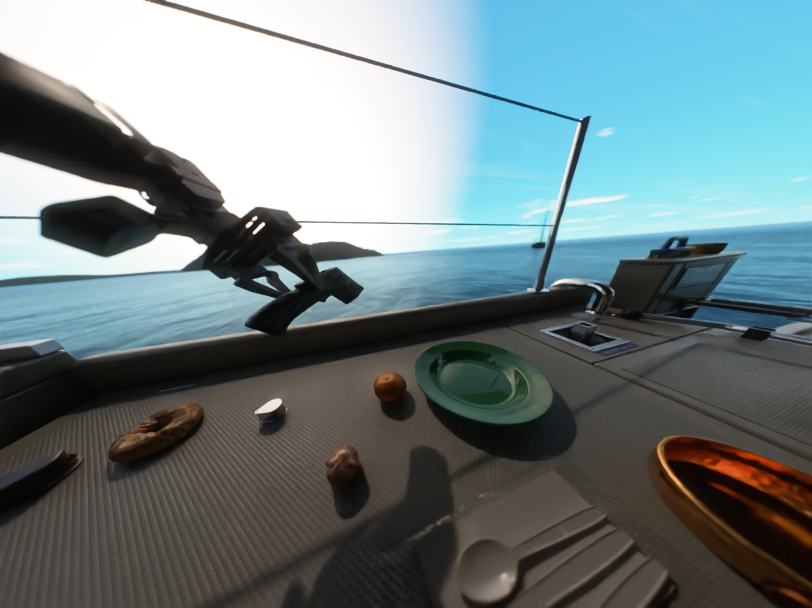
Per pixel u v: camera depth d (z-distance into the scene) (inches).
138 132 5.34
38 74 4.06
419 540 6.03
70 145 4.67
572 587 4.97
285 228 7.84
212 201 7.06
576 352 15.96
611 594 4.83
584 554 5.49
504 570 5.31
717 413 9.74
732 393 10.83
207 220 6.93
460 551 5.76
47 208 3.99
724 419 9.44
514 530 6.11
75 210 4.22
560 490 7.02
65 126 4.33
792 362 12.99
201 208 6.85
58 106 4.06
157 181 6.15
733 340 16.09
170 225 6.18
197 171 7.23
